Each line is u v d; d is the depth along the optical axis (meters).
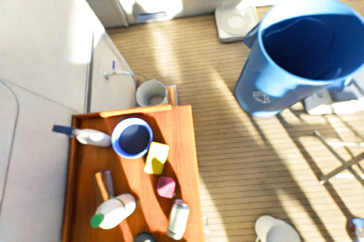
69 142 0.715
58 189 0.634
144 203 0.656
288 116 1.591
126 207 0.565
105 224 0.483
